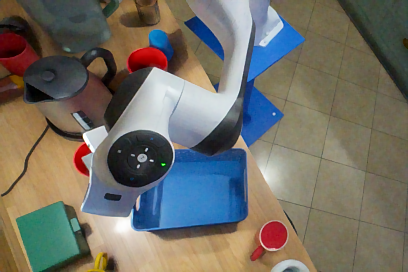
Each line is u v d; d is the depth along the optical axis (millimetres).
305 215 1865
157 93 419
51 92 690
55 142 835
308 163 2005
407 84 2353
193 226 830
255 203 943
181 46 1069
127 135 367
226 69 527
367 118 2302
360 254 1880
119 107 404
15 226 741
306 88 2229
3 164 780
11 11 932
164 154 388
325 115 2192
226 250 867
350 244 1884
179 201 872
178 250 830
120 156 361
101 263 766
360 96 2362
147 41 1036
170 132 444
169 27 1083
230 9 509
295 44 1306
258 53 1227
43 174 799
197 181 908
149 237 820
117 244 791
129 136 368
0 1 933
